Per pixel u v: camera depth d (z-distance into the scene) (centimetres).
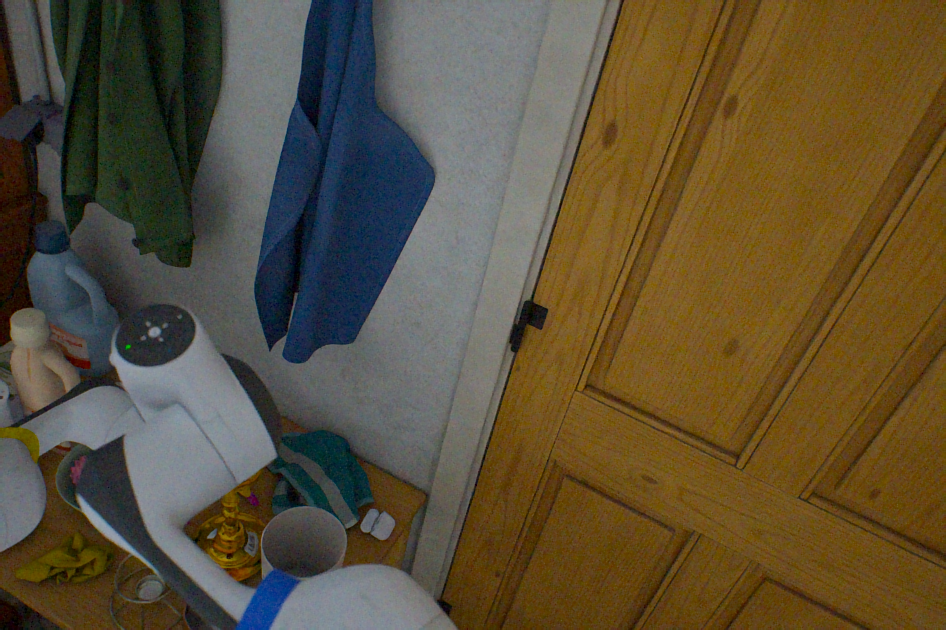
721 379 110.5
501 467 139.9
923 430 100.9
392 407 144.7
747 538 123.0
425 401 139.8
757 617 131.6
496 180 109.4
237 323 152.3
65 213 125.1
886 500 108.8
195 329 71.3
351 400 149.0
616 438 124.4
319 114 108.5
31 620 166.7
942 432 99.9
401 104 109.9
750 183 94.3
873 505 110.1
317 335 129.9
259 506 143.1
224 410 71.0
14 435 106.2
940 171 84.2
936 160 84.0
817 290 97.6
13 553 127.9
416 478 152.6
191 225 128.8
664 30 89.2
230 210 136.6
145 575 129.3
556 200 106.4
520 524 145.8
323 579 66.3
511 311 118.3
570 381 122.4
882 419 103.8
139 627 122.8
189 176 134.4
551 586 152.0
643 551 135.6
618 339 116.0
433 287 124.9
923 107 82.1
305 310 121.7
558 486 138.1
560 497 137.8
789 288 99.0
